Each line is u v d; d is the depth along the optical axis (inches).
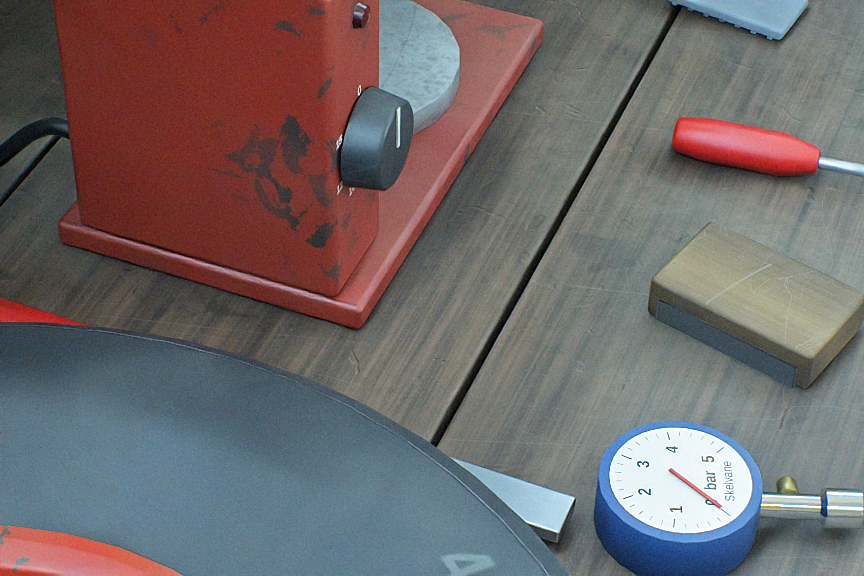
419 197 32.98
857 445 29.83
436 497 23.64
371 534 23.14
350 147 29.40
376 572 22.87
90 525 24.04
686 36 37.09
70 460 24.31
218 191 30.61
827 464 29.55
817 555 28.31
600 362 30.99
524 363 30.95
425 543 23.01
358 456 24.02
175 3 28.61
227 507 23.79
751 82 36.12
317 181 29.71
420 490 23.69
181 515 23.89
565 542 28.42
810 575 28.05
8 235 32.90
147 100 29.99
